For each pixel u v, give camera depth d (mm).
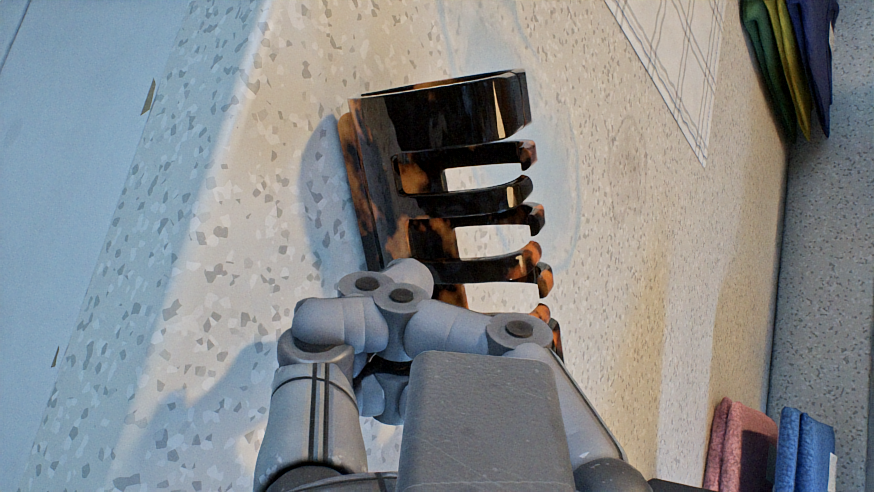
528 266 157
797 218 667
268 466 94
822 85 596
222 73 153
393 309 118
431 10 201
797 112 618
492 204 151
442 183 182
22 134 279
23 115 285
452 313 118
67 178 241
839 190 653
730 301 507
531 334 113
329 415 101
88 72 261
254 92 150
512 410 59
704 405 456
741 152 523
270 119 153
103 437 133
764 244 603
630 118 333
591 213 298
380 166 160
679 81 391
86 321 151
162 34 236
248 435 151
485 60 223
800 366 623
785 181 679
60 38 290
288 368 113
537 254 160
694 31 413
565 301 279
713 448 461
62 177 243
